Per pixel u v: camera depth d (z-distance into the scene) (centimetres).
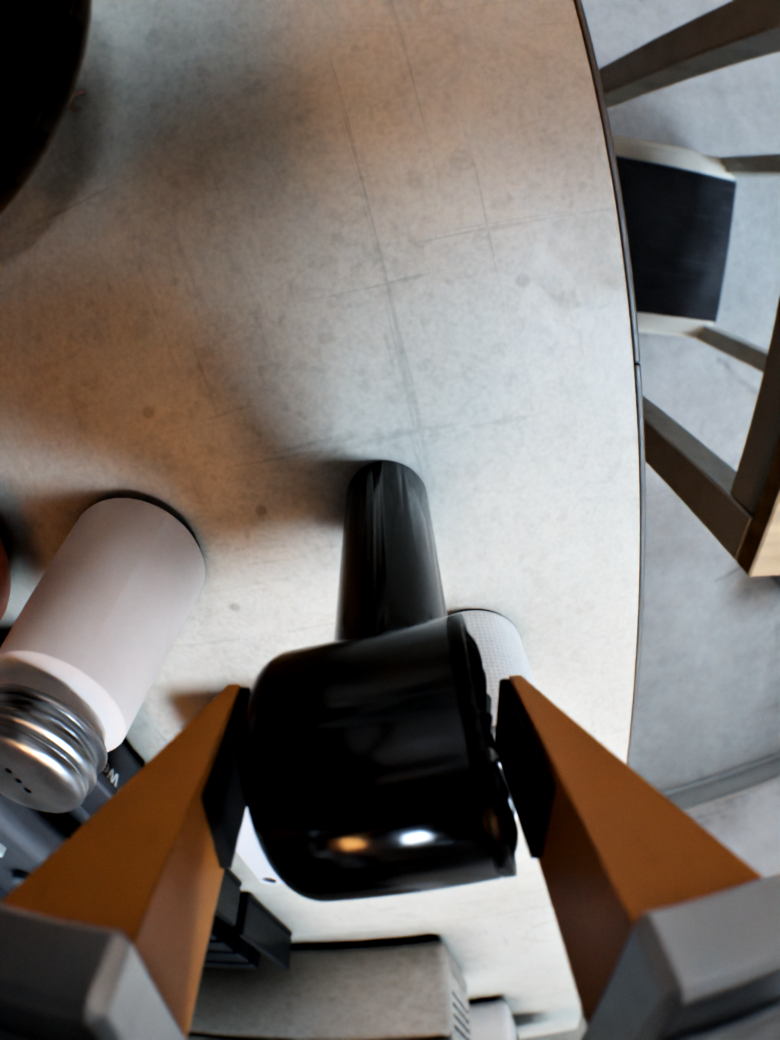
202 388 18.4
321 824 8.1
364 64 13.5
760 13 20.0
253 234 16.0
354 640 10.7
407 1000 36.1
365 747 8.4
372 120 14.4
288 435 19.2
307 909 38.4
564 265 16.4
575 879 6.4
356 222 15.9
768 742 173.7
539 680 25.0
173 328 17.3
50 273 16.3
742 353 78.1
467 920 39.9
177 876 6.1
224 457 19.6
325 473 19.9
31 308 16.8
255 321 17.3
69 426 18.9
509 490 20.2
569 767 7.6
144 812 6.7
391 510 16.5
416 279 16.7
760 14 20.0
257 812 8.4
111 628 15.1
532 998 58.1
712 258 74.0
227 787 8.3
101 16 12.3
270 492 20.2
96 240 15.8
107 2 12.1
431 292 16.9
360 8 12.7
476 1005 54.6
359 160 15.0
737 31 22.5
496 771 9.3
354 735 8.6
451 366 18.0
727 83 79.0
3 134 6.3
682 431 39.6
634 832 6.0
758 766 178.3
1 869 19.1
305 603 22.7
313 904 37.8
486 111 14.2
